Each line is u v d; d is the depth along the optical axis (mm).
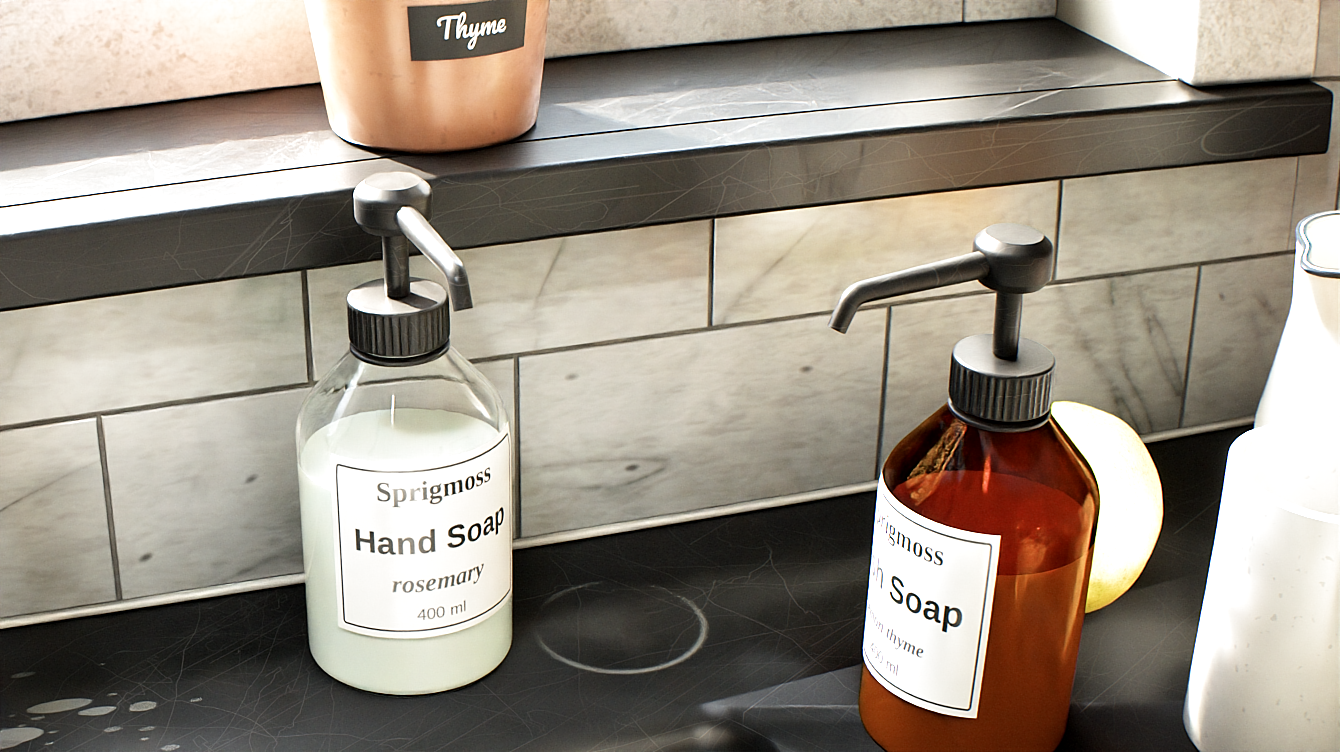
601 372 740
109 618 746
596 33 790
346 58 689
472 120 687
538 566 752
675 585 731
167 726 679
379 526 648
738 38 799
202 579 752
